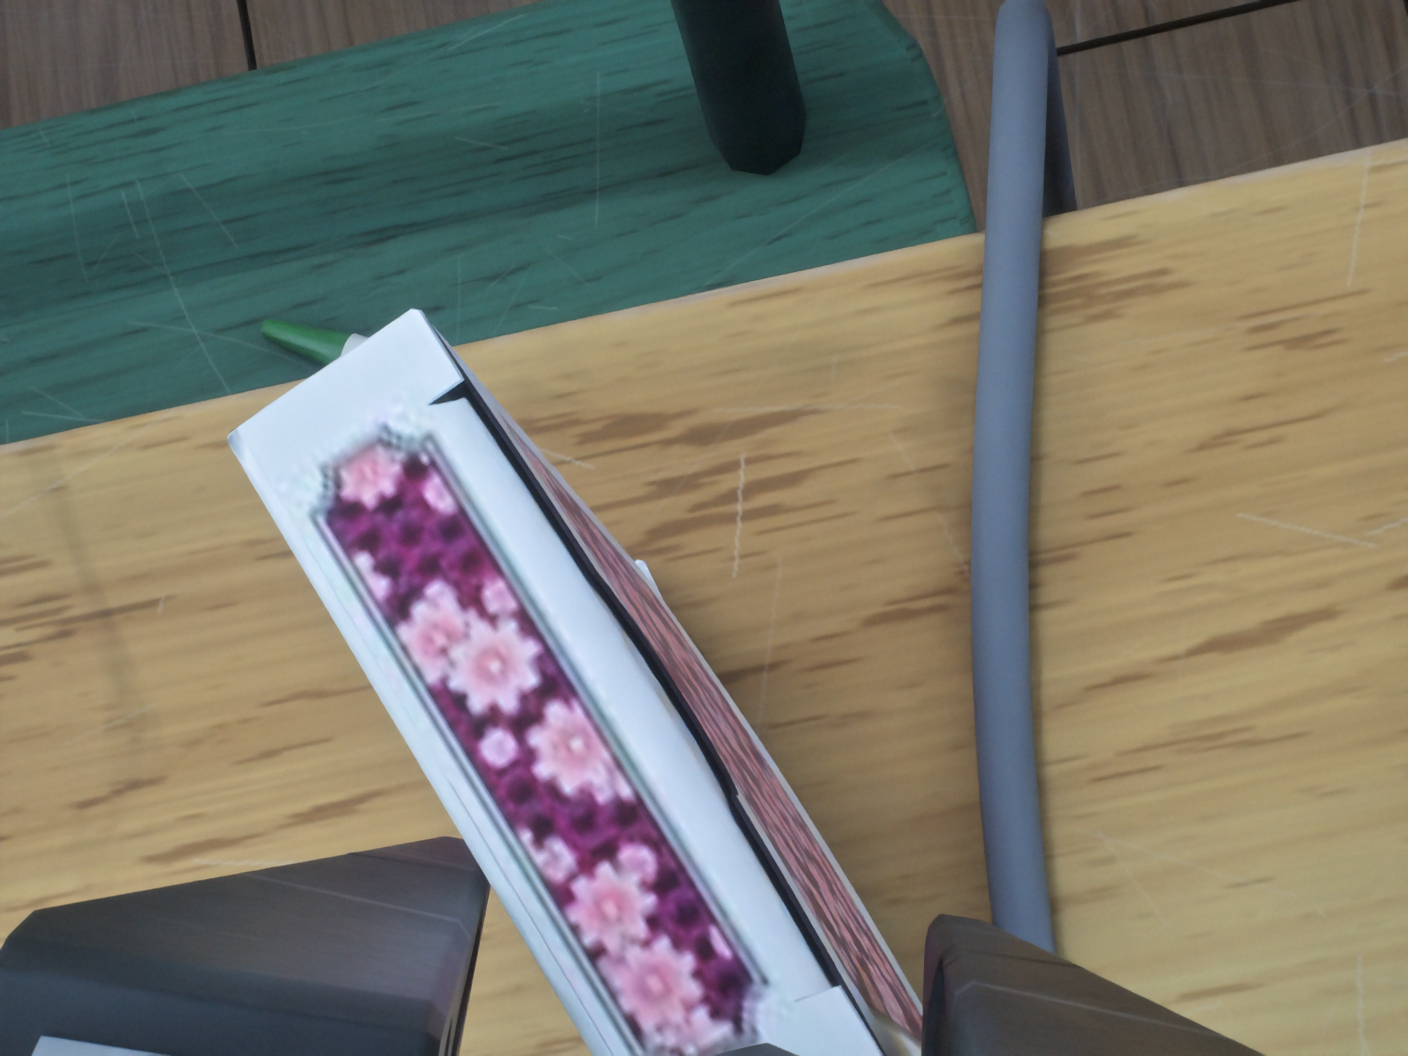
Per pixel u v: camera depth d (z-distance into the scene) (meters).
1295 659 0.322
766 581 0.331
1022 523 0.324
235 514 0.342
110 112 0.670
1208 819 0.320
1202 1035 0.223
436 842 0.251
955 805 0.324
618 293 0.646
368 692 0.336
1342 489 0.324
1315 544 0.324
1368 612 0.322
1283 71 1.110
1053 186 0.408
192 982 0.195
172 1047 0.194
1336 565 0.323
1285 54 1.111
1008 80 0.337
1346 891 0.317
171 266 0.661
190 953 0.199
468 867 0.242
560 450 0.338
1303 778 0.319
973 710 0.326
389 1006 0.195
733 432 0.335
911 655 0.328
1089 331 0.332
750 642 0.330
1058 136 0.392
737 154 0.641
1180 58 1.116
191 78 1.171
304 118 0.663
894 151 0.643
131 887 0.335
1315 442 0.326
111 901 0.211
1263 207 0.331
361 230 0.656
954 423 0.332
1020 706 0.319
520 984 0.327
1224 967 0.317
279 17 1.170
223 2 1.175
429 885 0.233
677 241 0.646
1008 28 0.343
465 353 0.341
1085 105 1.118
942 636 0.328
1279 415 0.327
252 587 0.340
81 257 0.664
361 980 0.199
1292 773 0.320
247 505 0.342
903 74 0.646
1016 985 0.231
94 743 0.339
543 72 0.657
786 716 0.328
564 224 0.650
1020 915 0.315
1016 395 0.325
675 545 0.334
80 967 0.194
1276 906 0.317
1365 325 0.327
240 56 1.170
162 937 0.203
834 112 0.646
